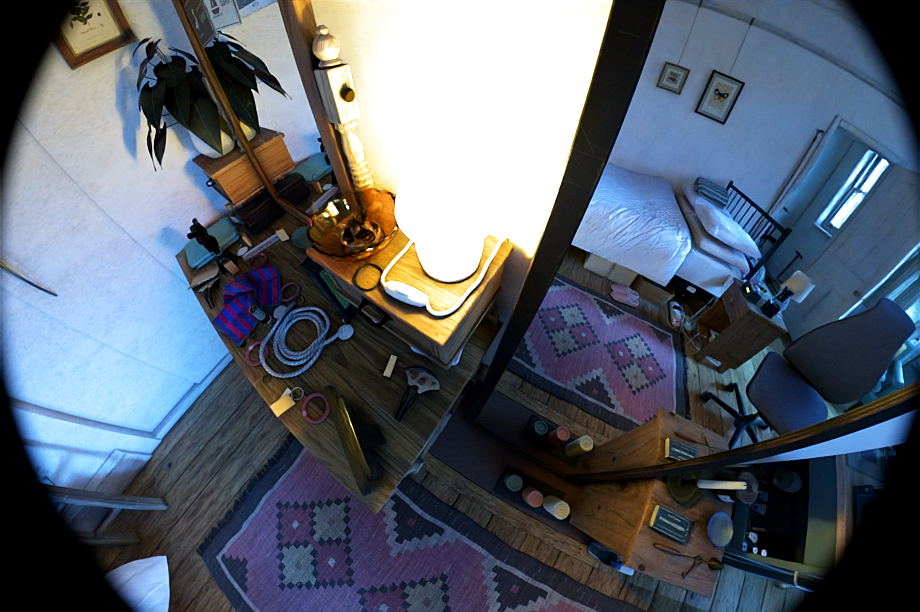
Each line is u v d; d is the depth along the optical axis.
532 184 0.357
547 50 0.222
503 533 0.826
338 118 0.310
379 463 0.443
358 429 0.398
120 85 0.419
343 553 0.745
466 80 0.294
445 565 0.744
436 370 0.565
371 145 0.487
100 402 0.624
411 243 0.412
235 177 0.668
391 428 0.486
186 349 0.968
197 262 0.713
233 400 1.095
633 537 0.449
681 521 0.434
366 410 0.506
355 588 0.663
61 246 0.420
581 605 0.621
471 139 0.358
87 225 0.482
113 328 0.637
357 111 0.324
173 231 0.764
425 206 0.261
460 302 0.345
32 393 0.368
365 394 0.527
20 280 0.317
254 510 0.796
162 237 0.732
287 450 0.979
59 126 0.316
